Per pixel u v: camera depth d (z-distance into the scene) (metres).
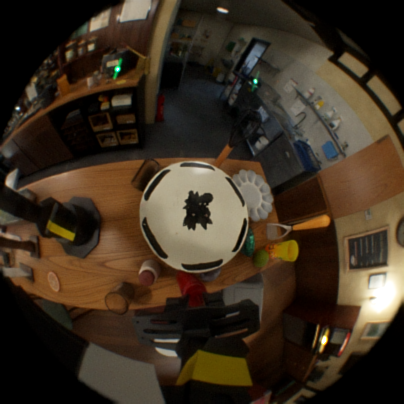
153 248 0.256
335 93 0.696
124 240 0.328
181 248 0.277
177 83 2.076
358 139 0.677
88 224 0.279
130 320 0.883
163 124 1.790
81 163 1.155
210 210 0.329
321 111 1.052
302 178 1.499
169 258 0.261
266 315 1.423
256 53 2.715
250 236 0.403
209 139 2.005
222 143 2.079
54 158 0.810
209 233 0.311
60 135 0.681
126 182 0.379
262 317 1.394
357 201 0.621
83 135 0.891
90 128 0.873
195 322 0.097
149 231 0.264
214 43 2.334
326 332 0.599
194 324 0.095
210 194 0.343
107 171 0.361
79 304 0.186
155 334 0.085
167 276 0.342
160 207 0.288
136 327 0.084
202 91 2.533
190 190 0.327
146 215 0.271
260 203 0.531
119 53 0.370
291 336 1.132
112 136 1.327
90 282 0.239
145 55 0.576
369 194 0.495
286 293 1.659
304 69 0.905
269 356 1.122
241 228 0.346
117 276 0.286
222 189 0.361
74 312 0.570
